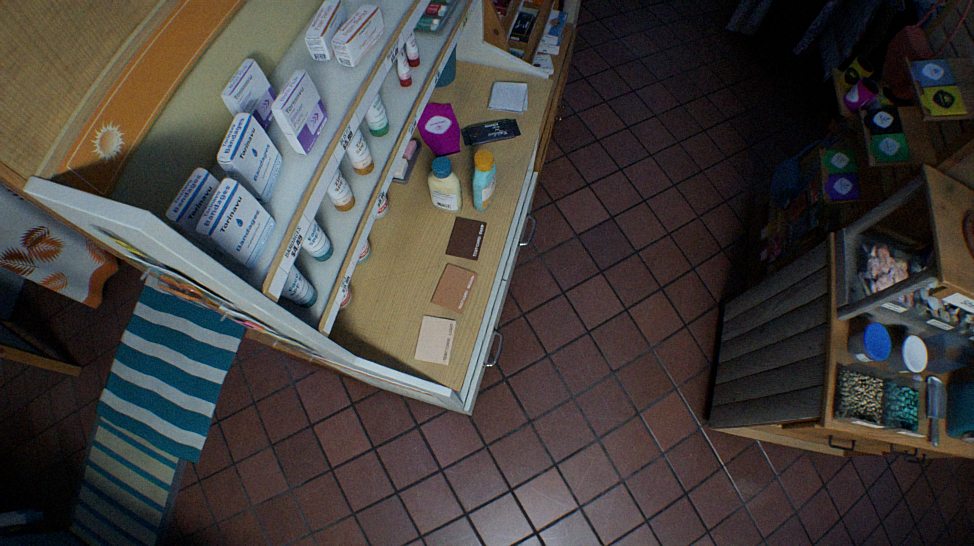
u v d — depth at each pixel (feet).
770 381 4.321
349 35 1.939
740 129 7.470
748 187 7.051
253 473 5.537
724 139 7.377
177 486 5.416
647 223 6.788
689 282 6.465
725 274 6.509
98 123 1.159
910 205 3.554
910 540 4.955
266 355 6.098
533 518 5.399
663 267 6.545
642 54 8.053
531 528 5.356
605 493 5.495
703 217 6.834
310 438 5.722
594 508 5.430
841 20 6.280
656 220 6.807
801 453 5.578
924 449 3.100
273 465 5.585
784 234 5.852
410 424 5.807
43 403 5.718
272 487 5.483
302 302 2.254
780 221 5.611
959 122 2.679
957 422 2.952
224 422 5.761
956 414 2.994
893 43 3.271
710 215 6.849
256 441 5.687
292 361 6.074
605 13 8.467
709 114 7.566
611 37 8.202
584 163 7.146
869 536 5.062
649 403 5.885
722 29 8.454
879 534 5.053
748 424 4.525
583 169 7.107
